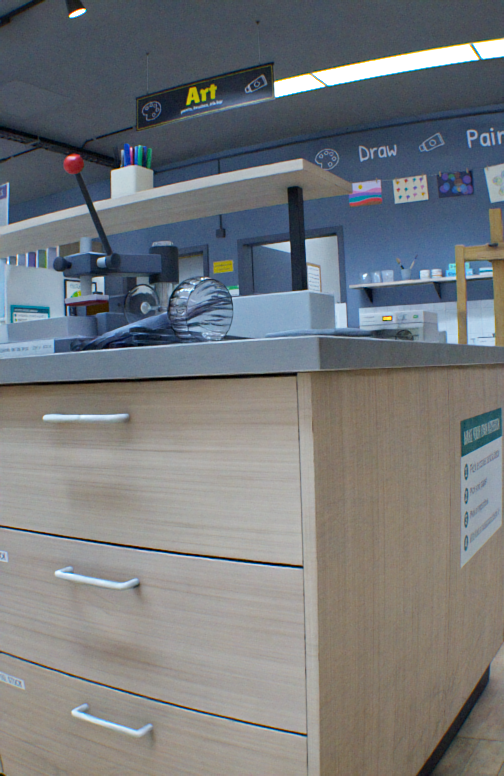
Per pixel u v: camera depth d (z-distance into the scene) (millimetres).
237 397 889
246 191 1505
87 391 1014
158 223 1789
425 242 5899
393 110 5782
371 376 1000
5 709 1156
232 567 900
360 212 6184
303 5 3890
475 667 1563
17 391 1091
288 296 1435
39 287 4776
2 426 1112
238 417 889
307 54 4630
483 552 1591
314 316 1428
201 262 12572
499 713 1595
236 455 892
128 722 1004
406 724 1134
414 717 1171
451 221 5776
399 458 1091
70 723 1070
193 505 927
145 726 975
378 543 1011
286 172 1363
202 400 915
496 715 1586
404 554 1108
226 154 6855
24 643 1113
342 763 903
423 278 5754
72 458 1034
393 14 3991
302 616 851
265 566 876
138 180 1664
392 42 4412
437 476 1265
